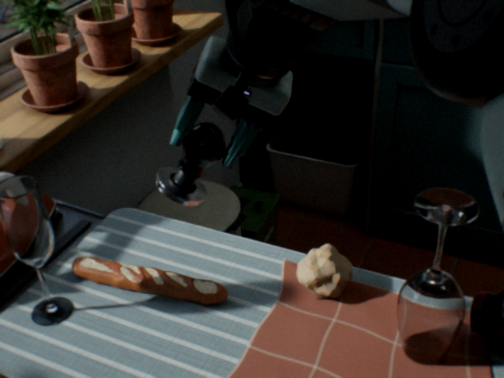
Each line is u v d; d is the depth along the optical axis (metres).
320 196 2.561
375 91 2.166
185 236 1.079
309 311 0.921
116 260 1.036
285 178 2.587
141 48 1.606
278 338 0.880
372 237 2.474
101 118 1.731
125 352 0.875
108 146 1.785
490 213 2.197
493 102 0.267
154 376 0.838
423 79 0.302
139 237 1.083
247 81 0.603
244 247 1.048
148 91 1.906
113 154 1.814
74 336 0.903
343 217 2.574
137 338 0.895
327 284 0.914
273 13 0.581
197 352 0.869
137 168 1.938
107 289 0.980
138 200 1.979
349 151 2.929
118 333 0.904
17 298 0.994
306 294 0.951
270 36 0.600
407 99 2.117
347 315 0.911
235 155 0.725
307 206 2.622
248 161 2.586
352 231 2.509
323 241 2.467
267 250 1.039
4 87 1.444
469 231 2.260
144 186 1.993
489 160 0.264
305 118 2.873
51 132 1.270
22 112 1.341
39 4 1.230
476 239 2.264
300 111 2.810
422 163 2.213
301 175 2.541
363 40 2.071
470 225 2.254
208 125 0.734
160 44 1.613
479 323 0.839
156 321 0.920
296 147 2.826
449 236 2.402
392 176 2.292
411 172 2.250
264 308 0.931
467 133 2.086
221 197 1.836
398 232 2.491
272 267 1.004
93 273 0.981
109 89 1.415
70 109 1.343
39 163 1.551
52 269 1.025
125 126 1.838
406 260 2.354
